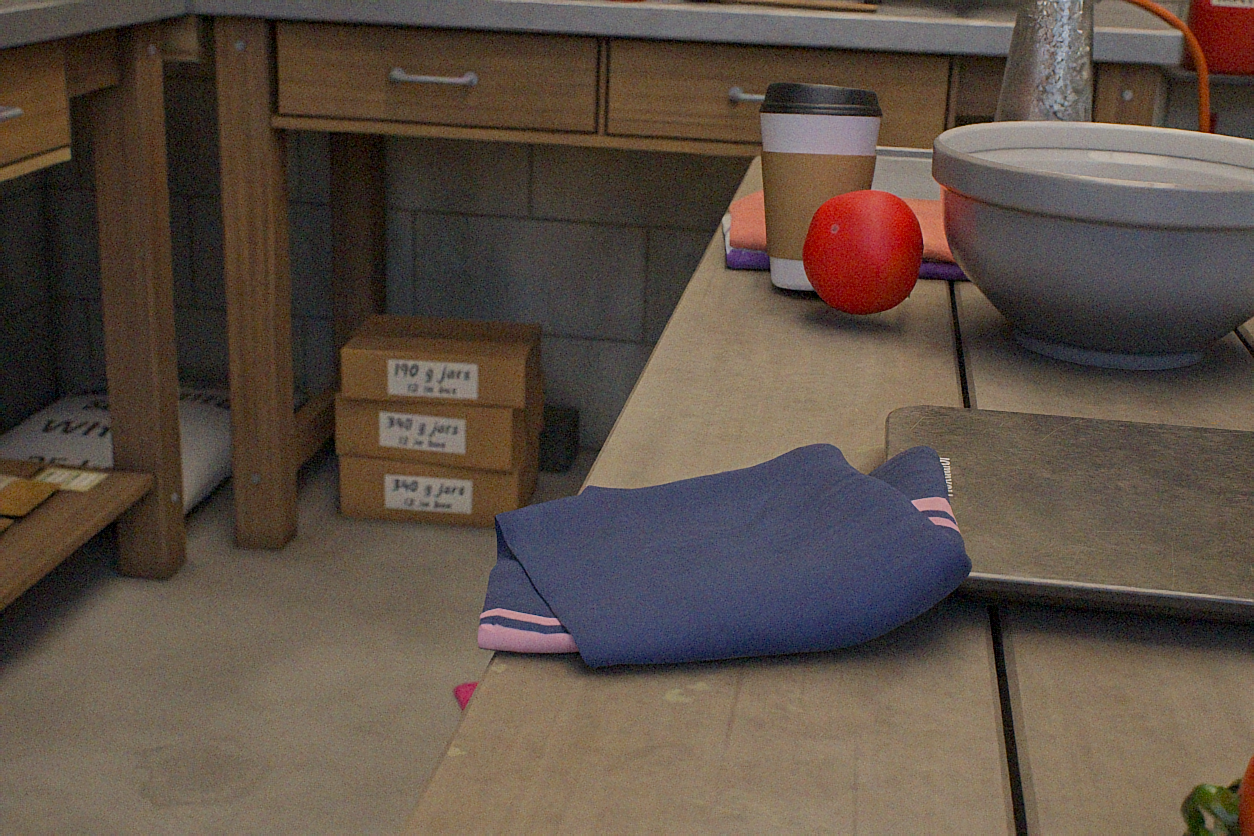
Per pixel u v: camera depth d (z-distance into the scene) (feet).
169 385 8.226
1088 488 1.869
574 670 1.529
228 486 9.707
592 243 10.137
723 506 1.819
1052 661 1.582
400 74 7.928
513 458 9.116
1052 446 2.006
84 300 10.785
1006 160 2.847
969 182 2.484
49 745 6.820
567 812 1.298
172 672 7.472
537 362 9.526
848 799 1.331
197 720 7.065
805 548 1.645
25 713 7.065
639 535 1.759
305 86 8.029
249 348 8.478
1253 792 1.124
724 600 1.550
